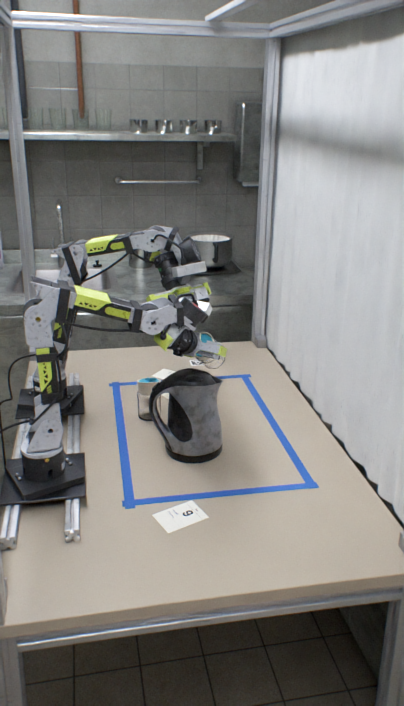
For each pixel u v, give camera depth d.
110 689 1.917
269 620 2.174
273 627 2.146
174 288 1.642
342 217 1.649
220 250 2.887
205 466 1.621
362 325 1.567
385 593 1.304
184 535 1.368
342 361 1.704
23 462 1.457
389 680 1.393
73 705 1.867
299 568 1.282
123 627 1.208
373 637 1.844
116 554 1.310
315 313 1.907
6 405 2.558
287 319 2.176
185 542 1.347
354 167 1.587
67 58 2.738
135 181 2.905
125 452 1.677
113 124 2.866
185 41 2.809
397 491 1.444
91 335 2.528
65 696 1.894
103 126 2.860
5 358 2.489
